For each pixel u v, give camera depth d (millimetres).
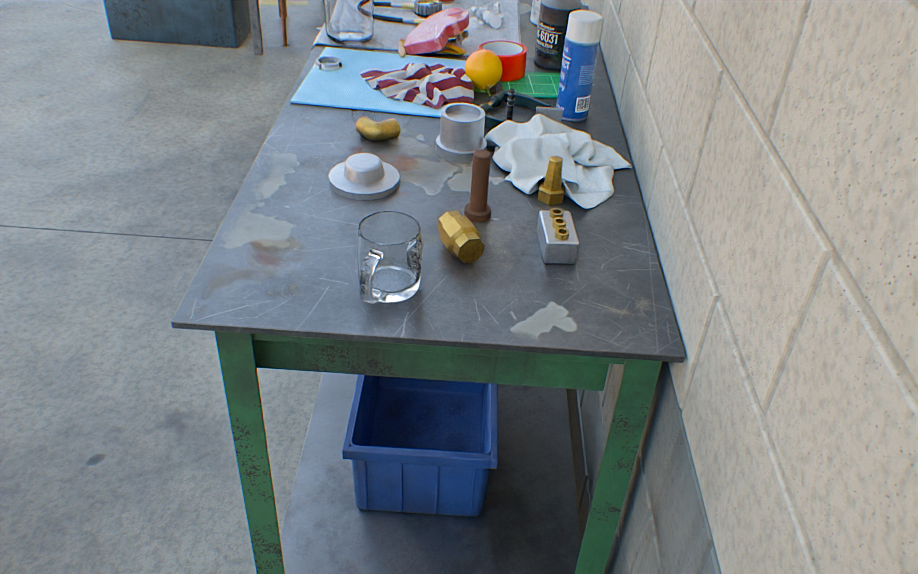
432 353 1165
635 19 1546
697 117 1079
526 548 1592
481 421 1847
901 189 561
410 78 1680
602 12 1964
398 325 1052
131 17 4014
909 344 539
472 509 1624
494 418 1593
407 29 1942
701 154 1059
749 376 836
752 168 859
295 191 1305
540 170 1387
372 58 1769
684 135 1138
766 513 757
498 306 1098
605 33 1898
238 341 1098
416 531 1606
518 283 1144
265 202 1272
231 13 3989
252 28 3971
